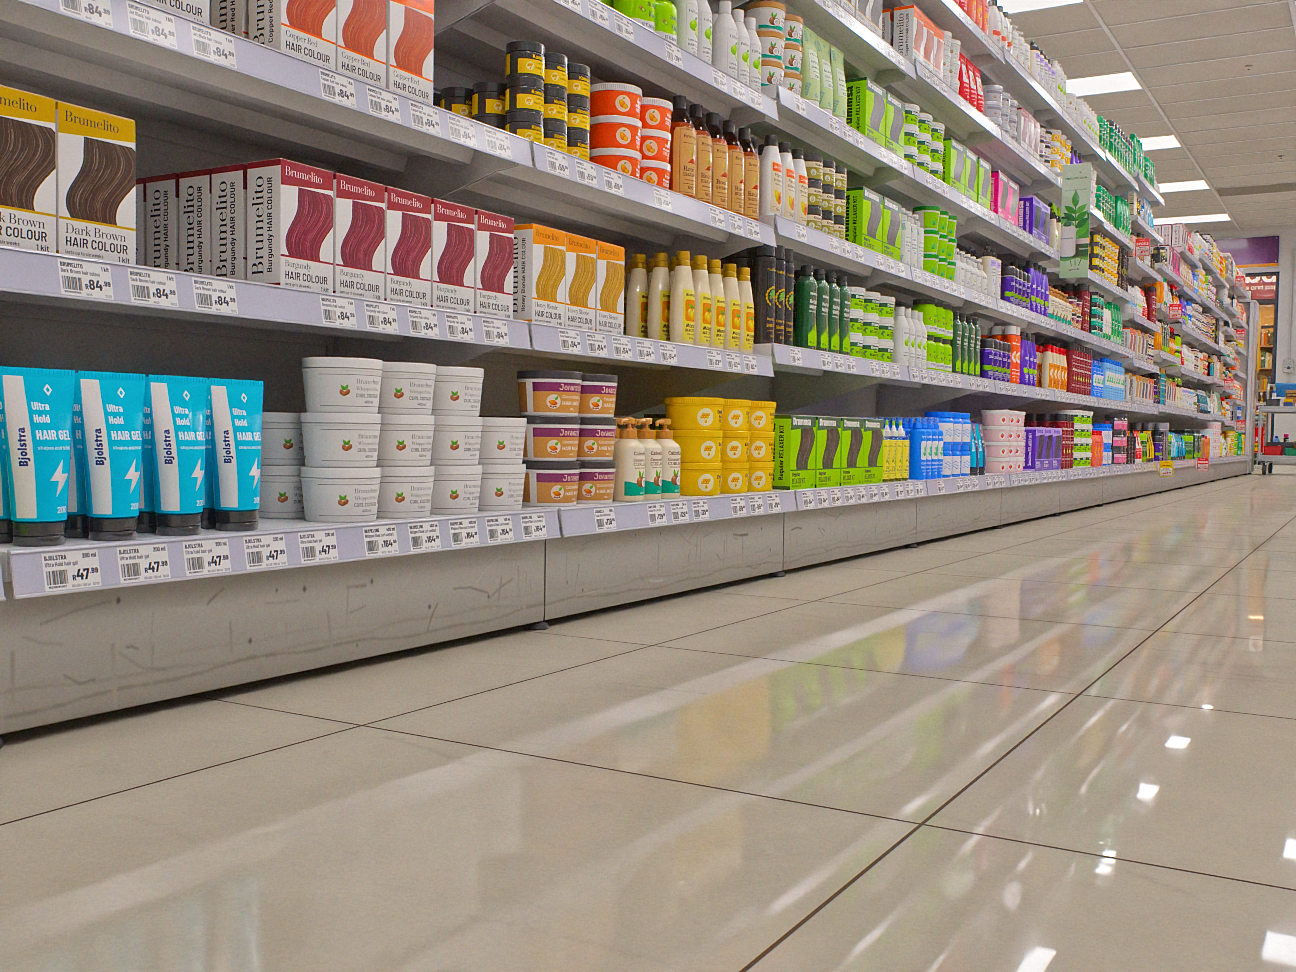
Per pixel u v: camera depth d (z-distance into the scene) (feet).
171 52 4.884
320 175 5.205
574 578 6.620
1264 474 39.599
